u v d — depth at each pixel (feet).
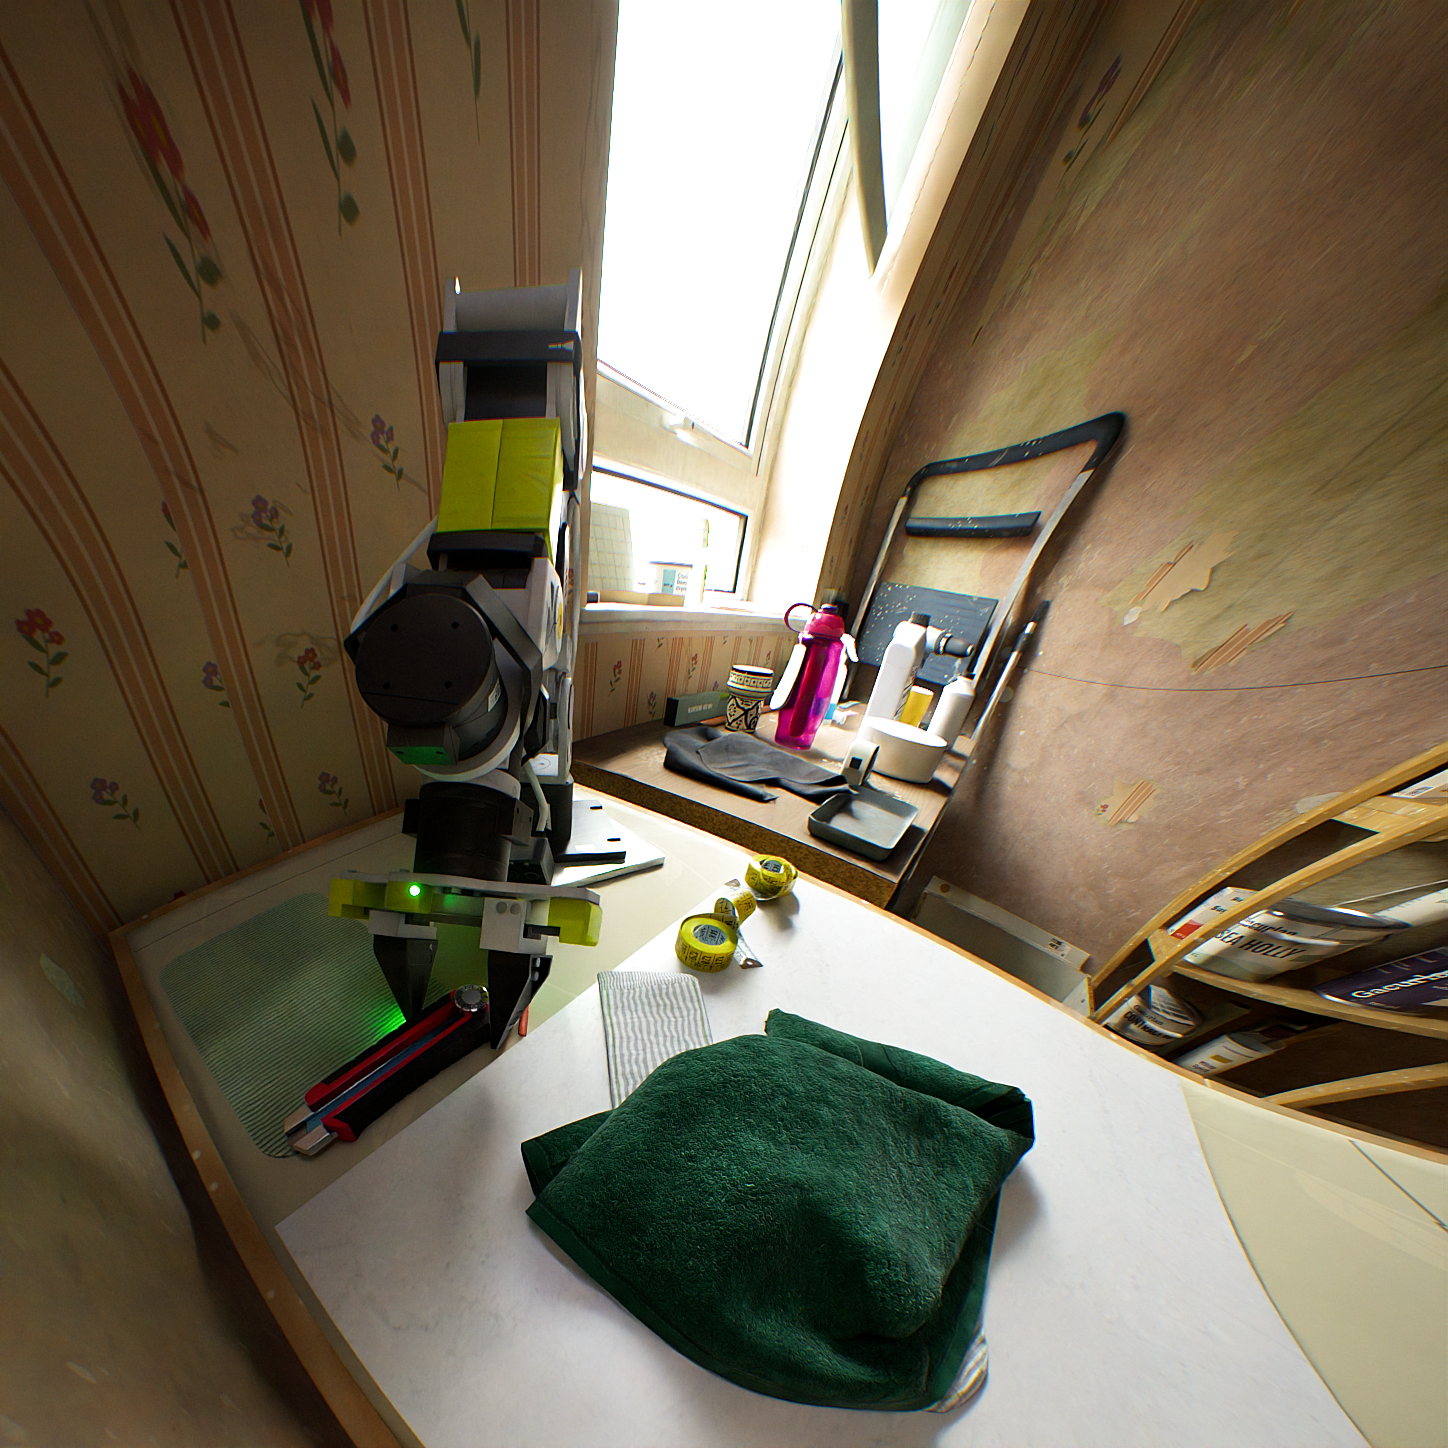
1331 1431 0.494
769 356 2.561
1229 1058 3.122
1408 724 2.487
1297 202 2.229
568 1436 0.521
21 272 0.693
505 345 0.609
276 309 0.848
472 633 0.528
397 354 1.002
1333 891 2.822
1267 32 2.203
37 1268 0.312
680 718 2.741
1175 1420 0.486
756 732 2.769
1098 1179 0.724
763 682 2.440
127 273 0.740
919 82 2.002
